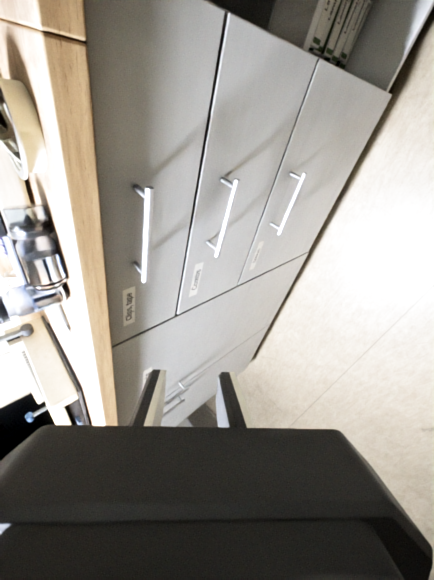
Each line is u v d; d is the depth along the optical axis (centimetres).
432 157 68.0
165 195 33.9
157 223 35.9
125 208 31.1
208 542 5.0
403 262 80.3
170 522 5.3
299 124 44.2
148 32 22.3
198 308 59.8
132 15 20.9
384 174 76.8
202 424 202.5
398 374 92.1
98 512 5.2
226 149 36.4
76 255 28.3
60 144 21.2
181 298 52.1
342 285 97.1
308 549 5.0
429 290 77.6
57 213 28.5
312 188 62.7
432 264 75.1
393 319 87.6
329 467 6.6
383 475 109.9
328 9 51.1
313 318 111.3
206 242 46.4
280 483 6.1
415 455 96.8
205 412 211.3
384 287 86.5
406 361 88.7
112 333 43.8
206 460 6.5
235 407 10.6
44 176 27.6
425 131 67.5
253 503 5.6
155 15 21.9
